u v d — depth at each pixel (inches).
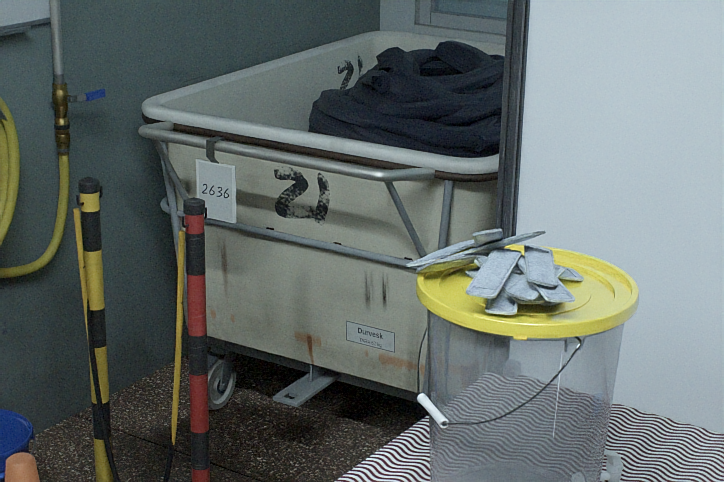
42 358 148.71
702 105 85.41
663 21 85.36
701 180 86.84
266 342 144.97
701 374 90.64
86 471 142.68
